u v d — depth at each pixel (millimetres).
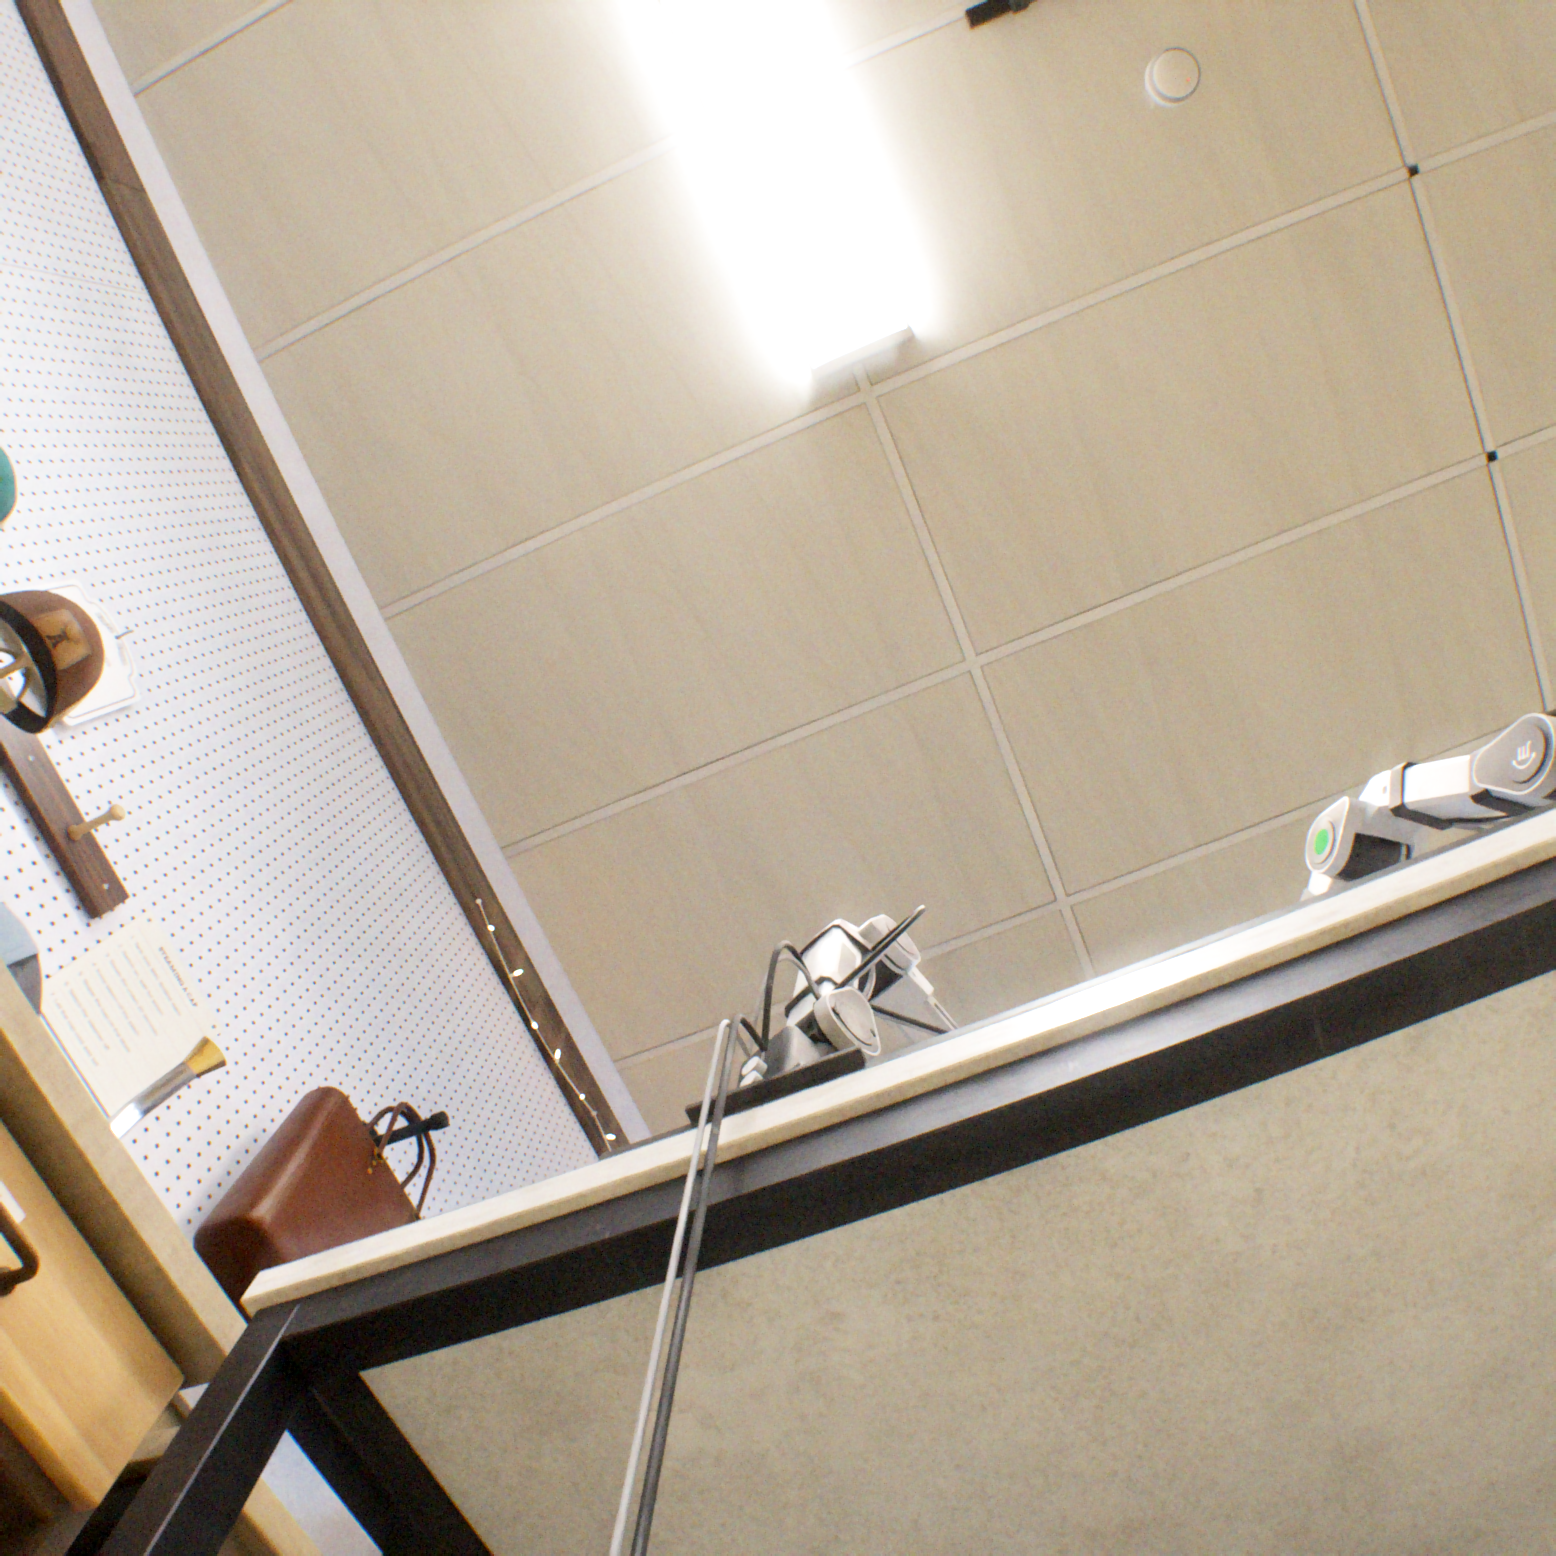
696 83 2112
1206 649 2421
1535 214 2122
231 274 2264
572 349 2289
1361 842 1008
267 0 2096
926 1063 653
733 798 2566
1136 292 2211
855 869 2605
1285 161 2122
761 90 2067
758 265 2227
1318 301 2198
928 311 2240
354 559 2437
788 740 2518
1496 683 2414
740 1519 756
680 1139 688
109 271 1875
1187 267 2192
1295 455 2291
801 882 2620
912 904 2626
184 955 1482
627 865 2625
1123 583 2387
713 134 2156
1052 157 2142
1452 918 577
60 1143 684
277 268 2258
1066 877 2590
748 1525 757
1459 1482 727
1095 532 2358
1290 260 2178
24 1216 649
